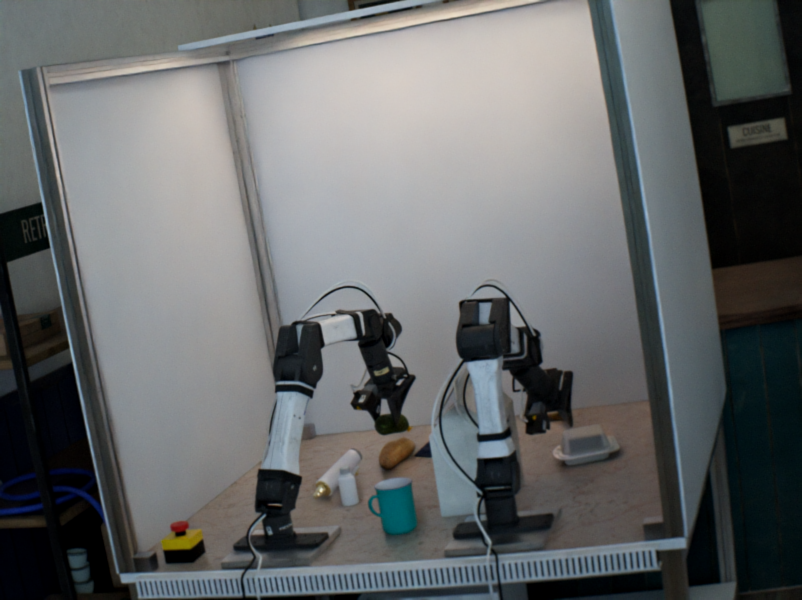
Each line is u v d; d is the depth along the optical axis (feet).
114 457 10.051
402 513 9.777
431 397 12.704
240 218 12.967
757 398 12.027
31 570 12.486
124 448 10.427
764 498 12.071
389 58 12.538
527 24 12.055
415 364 12.729
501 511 9.230
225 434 12.012
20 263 13.217
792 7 18.360
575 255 12.098
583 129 11.967
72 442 13.515
